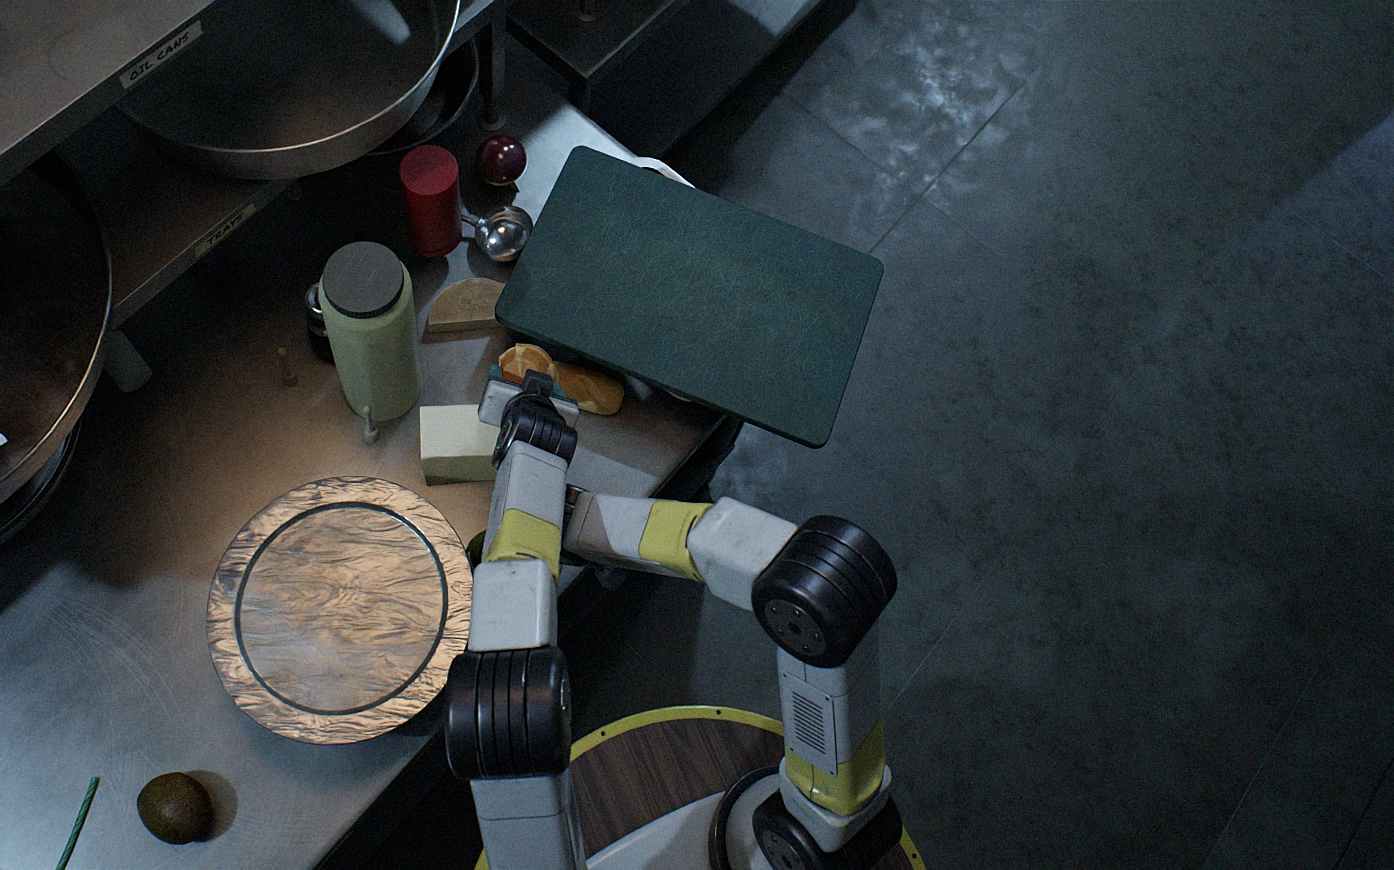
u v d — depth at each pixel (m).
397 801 2.228
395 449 1.861
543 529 1.310
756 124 3.203
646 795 1.643
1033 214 3.157
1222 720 2.637
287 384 1.883
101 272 1.538
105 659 1.695
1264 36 3.485
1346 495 2.891
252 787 1.642
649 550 1.327
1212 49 3.448
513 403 1.550
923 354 2.955
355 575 1.626
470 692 1.136
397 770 1.666
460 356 1.936
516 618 1.201
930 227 3.113
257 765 1.654
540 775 1.150
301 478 1.829
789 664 1.264
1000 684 2.629
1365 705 2.678
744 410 1.810
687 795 1.648
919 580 2.713
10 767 1.627
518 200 2.068
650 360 1.832
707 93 2.968
